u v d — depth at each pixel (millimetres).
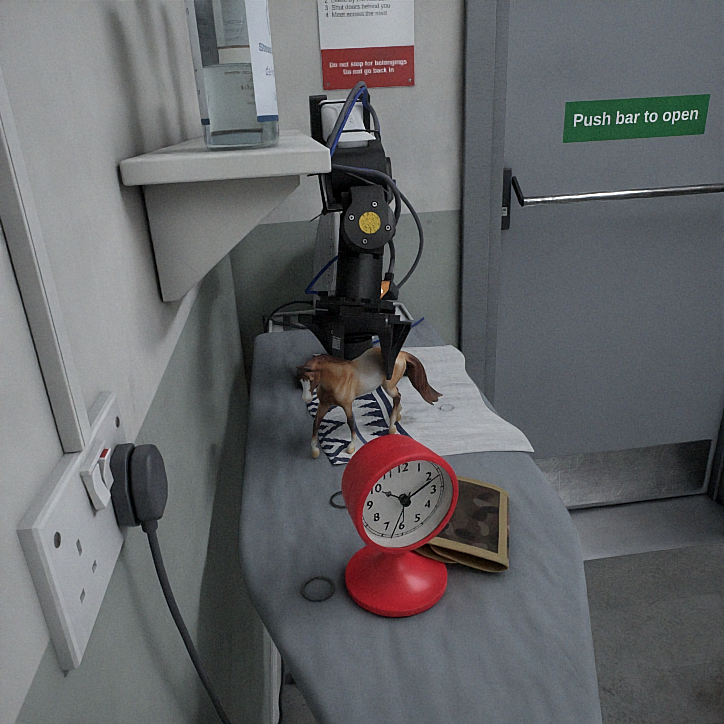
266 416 930
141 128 599
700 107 1610
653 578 1768
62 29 394
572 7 1480
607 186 1659
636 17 1507
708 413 1986
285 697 1469
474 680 486
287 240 1401
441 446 820
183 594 587
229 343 1208
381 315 693
